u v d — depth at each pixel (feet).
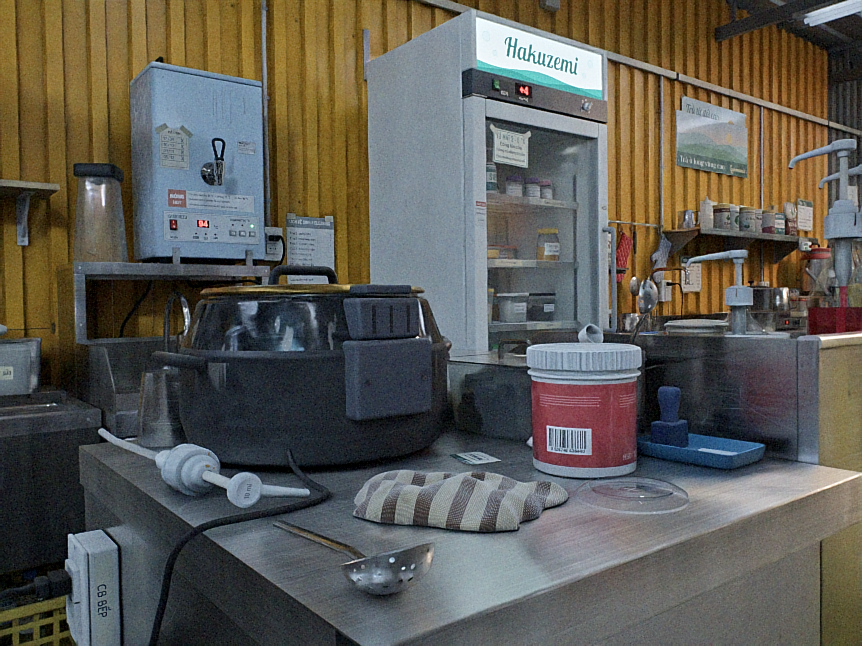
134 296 7.704
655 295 2.770
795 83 16.545
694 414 2.936
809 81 16.807
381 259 8.497
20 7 7.027
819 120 16.983
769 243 15.908
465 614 1.361
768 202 15.863
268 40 8.614
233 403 2.465
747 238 14.286
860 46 17.044
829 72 17.531
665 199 13.410
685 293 13.931
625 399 2.402
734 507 2.036
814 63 17.023
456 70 7.297
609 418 2.374
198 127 7.145
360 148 9.390
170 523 2.087
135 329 7.711
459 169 7.301
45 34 7.105
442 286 7.577
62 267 6.863
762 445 2.627
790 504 2.102
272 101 8.634
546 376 2.421
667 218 13.577
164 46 7.871
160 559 2.221
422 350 2.564
